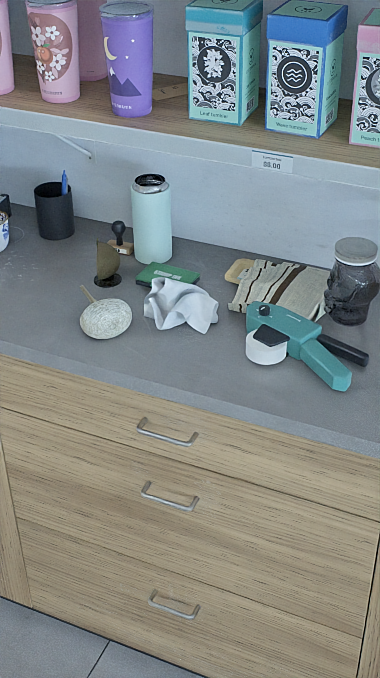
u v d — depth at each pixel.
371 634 1.570
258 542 1.562
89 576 1.850
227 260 1.729
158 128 1.404
